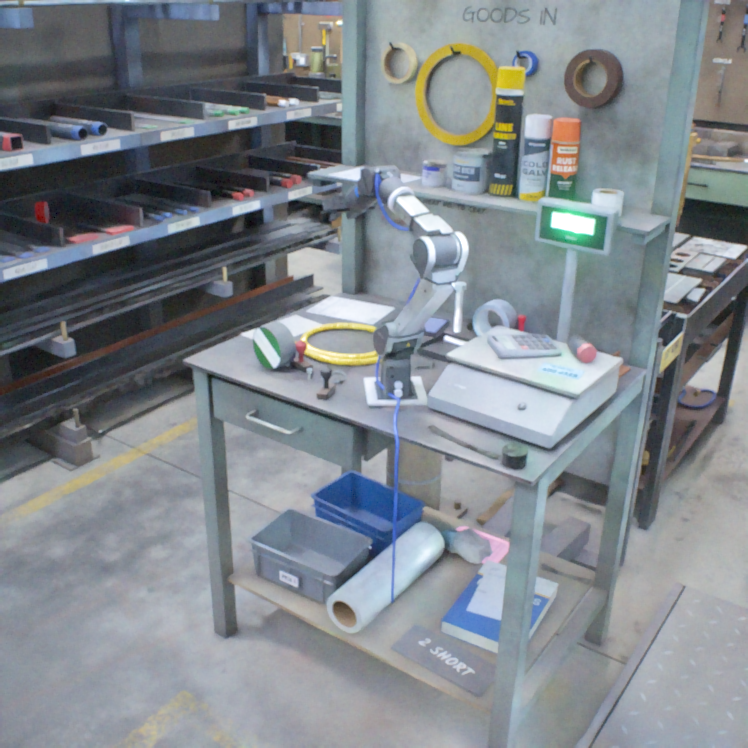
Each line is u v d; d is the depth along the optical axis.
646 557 2.848
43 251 2.984
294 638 2.473
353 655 2.413
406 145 2.328
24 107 3.269
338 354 2.107
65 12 3.404
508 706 1.888
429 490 2.893
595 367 1.837
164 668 2.353
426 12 2.162
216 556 2.350
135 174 3.794
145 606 2.587
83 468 3.315
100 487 3.192
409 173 2.324
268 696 2.267
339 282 5.420
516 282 2.272
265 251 4.135
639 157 1.973
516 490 1.678
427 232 1.652
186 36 3.941
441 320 2.333
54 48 3.406
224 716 2.201
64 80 3.482
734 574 2.767
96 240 3.127
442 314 2.416
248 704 2.240
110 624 2.510
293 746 2.117
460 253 1.665
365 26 2.273
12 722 2.163
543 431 1.702
